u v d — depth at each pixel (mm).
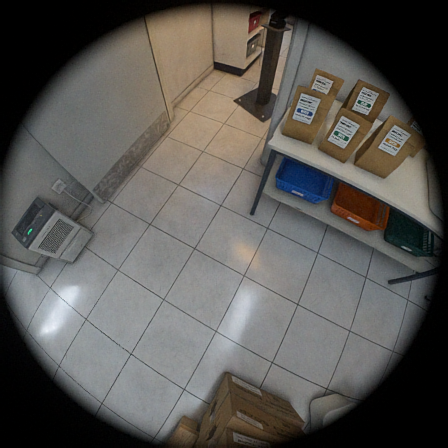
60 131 979
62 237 1203
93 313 1274
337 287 1322
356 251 1413
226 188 1618
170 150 1770
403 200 736
